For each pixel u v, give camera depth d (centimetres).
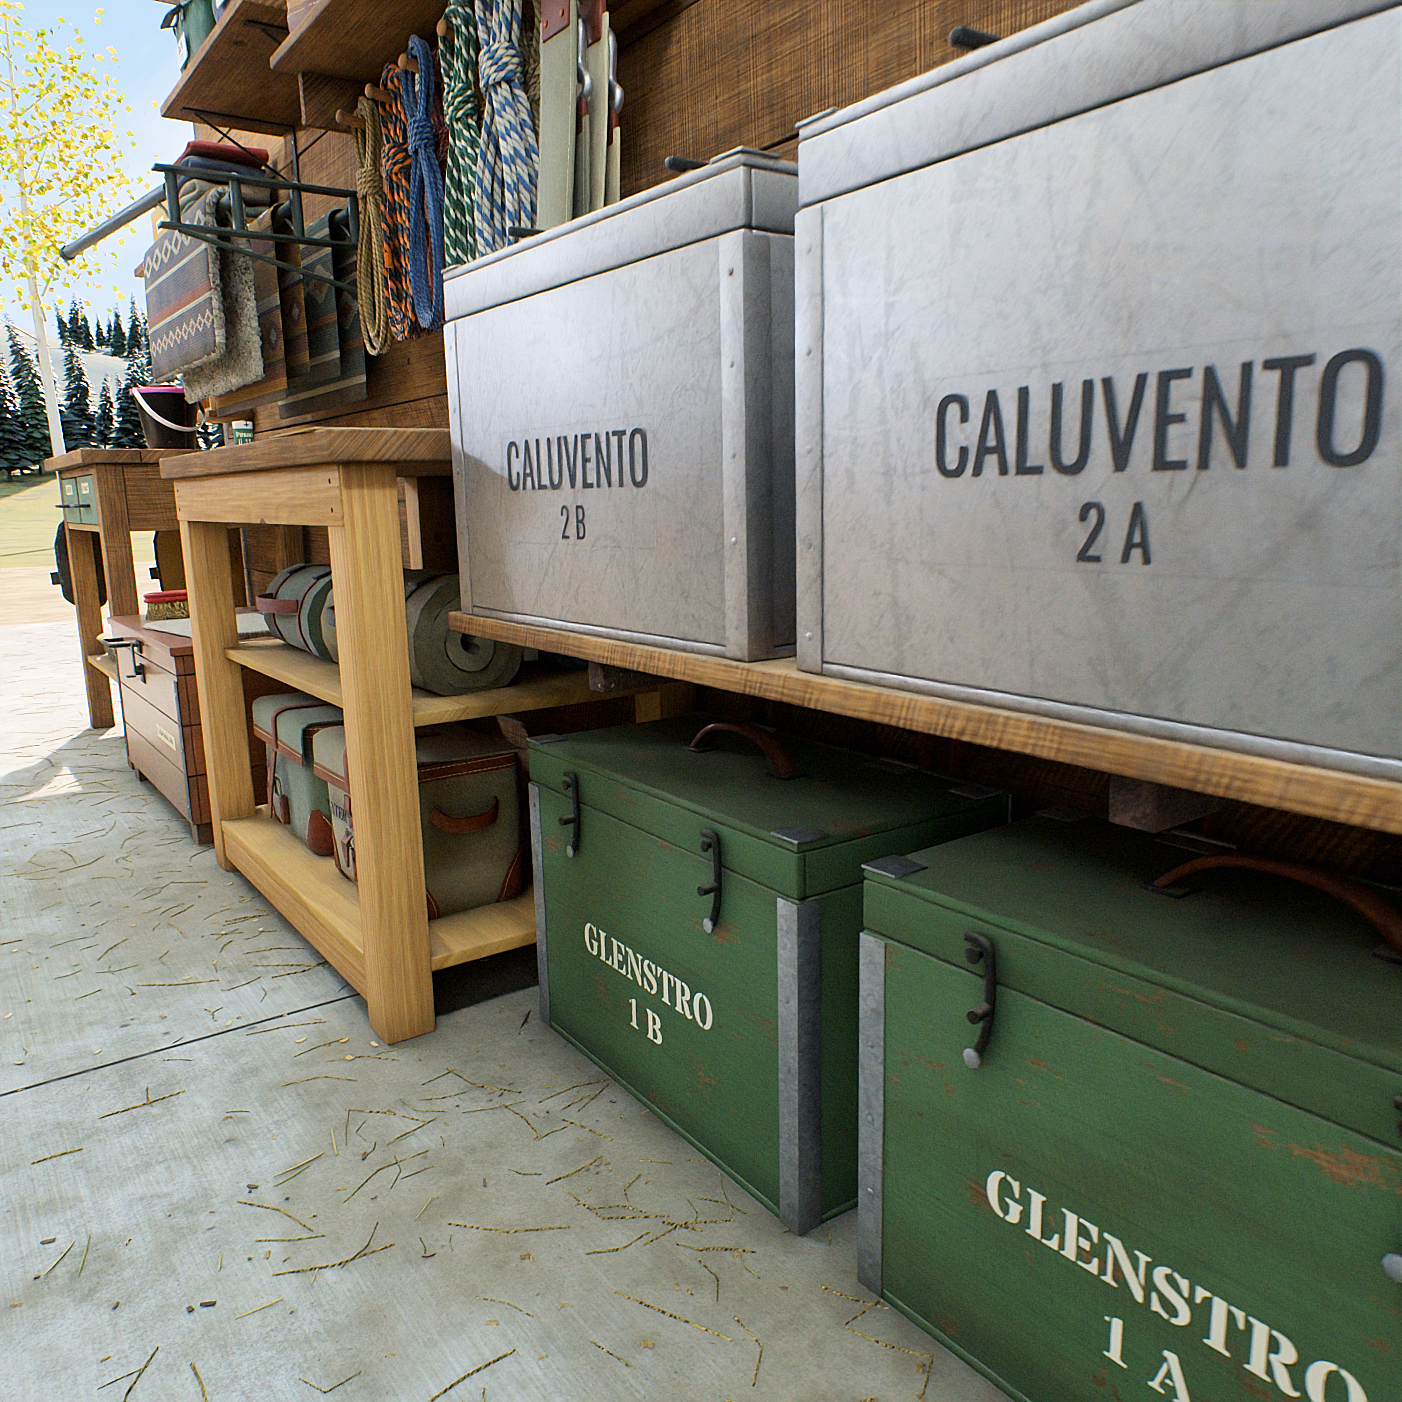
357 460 131.8
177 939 184.6
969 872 91.9
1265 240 54.1
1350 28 49.9
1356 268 50.9
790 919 102.2
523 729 224.3
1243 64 53.9
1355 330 51.3
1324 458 53.1
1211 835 101.1
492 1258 105.7
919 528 75.2
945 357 71.5
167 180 215.0
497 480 124.8
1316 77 51.3
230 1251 107.5
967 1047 86.9
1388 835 92.2
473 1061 142.6
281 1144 125.2
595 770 130.8
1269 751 57.2
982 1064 85.9
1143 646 62.4
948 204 69.7
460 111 172.1
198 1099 135.0
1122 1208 77.2
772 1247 106.4
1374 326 50.6
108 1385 91.5
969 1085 87.3
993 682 71.6
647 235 96.3
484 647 157.3
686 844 116.0
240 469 162.2
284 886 181.8
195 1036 150.9
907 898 90.1
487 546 129.0
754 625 92.4
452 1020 153.9
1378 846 92.9
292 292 247.2
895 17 124.1
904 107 71.7
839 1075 107.9
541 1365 92.6
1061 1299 82.7
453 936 156.5
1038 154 64.0
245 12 220.3
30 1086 138.8
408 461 136.1
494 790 164.9
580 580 113.0
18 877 217.1
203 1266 105.5
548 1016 150.8
